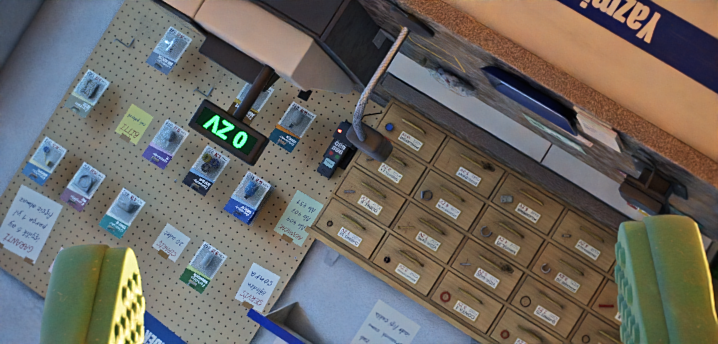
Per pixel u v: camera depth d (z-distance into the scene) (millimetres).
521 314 4673
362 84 3483
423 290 4741
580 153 3345
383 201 4809
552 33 2854
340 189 4842
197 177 5096
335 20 3152
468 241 4737
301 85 3261
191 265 5055
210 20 3238
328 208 4840
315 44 3207
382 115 4856
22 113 5374
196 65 5249
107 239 5215
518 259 4698
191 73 5248
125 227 5119
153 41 5294
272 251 5095
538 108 3015
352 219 4819
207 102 3227
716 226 3140
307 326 5056
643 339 224
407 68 4708
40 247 5258
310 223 5083
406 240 4778
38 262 5252
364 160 4841
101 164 5261
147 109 5259
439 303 4725
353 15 3208
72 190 5177
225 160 5097
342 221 4824
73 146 5292
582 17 2847
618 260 248
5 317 5268
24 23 5390
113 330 234
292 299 5080
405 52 3509
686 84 2790
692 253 237
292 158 5131
